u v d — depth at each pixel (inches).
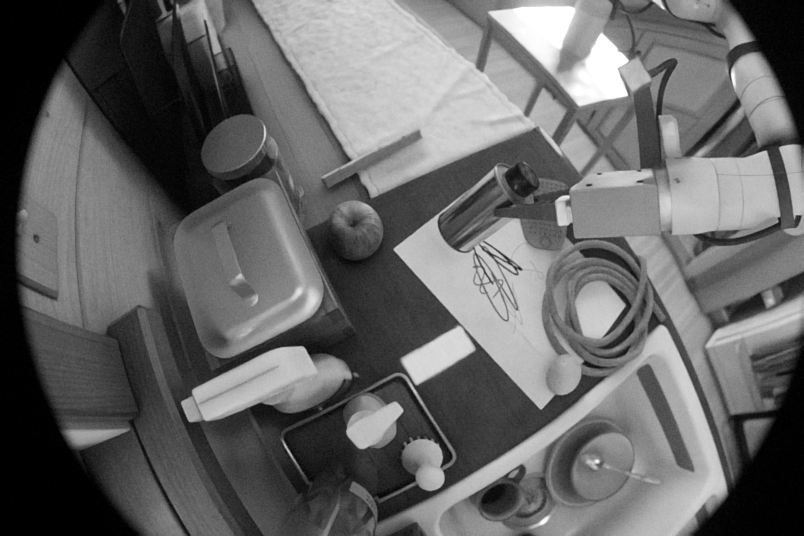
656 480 17.09
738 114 34.92
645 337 17.63
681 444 17.15
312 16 29.27
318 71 25.96
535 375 17.31
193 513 6.02
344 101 24.79
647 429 20.77
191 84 18.14
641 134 10.70
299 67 25.97
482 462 15.56
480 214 15.15
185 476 6.43
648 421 20.48
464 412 16.52
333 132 23.48
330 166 22.91
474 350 17.71
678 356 17.48
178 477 6.38
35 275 4.81
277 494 12.66
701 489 14.20
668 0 11.43
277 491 12.88
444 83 26.06
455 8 85.23
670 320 18.75
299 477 14.67
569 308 17.95
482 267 19.31
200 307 11.25
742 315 47.79
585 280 18.91
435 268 19.14
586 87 29.37
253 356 11.70
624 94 29.81
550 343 17.97
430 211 20.36
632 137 59.00
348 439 15.55
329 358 13.54
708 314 56.68
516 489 18.86
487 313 18.41
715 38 30.83
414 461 13.80
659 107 11.64
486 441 15.99
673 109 46.73
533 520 20.16
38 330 4.07
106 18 10.86
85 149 9.23
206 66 22.43
